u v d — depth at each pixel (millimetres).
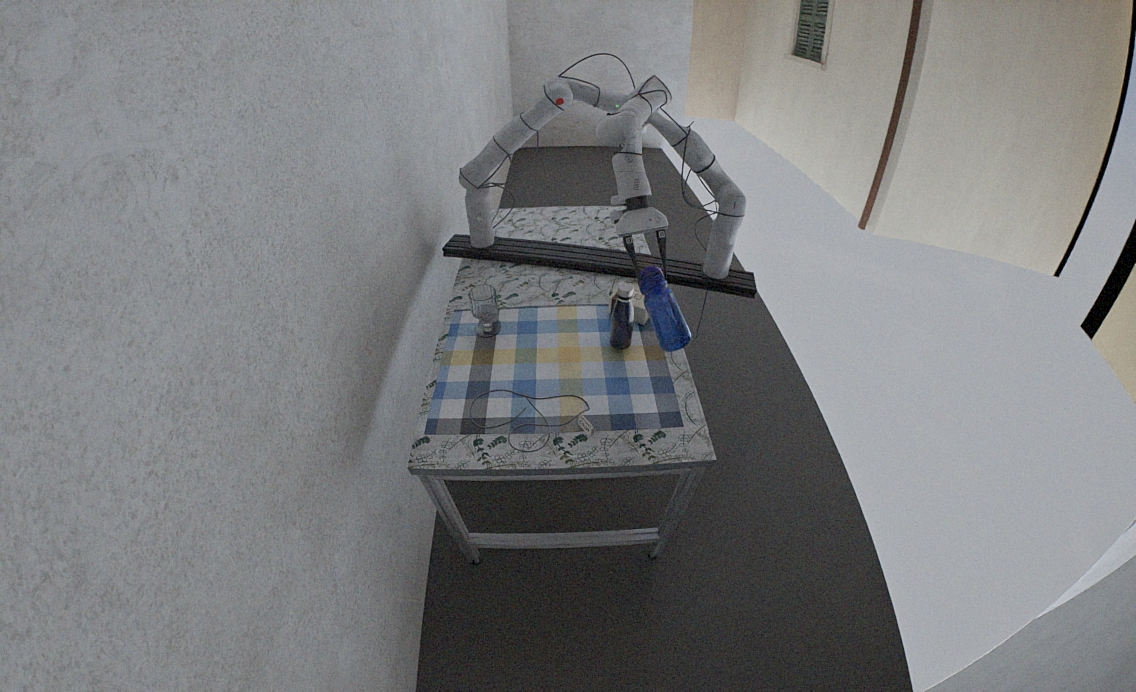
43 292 196
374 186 1076
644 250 1631
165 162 353
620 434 1025
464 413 1076
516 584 1445
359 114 923
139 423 346
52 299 209
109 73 209
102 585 237
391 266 1245
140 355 352
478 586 1436
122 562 278
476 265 1570
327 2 639
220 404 512
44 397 201
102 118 225
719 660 1206
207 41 355
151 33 246
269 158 593
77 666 156
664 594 1401
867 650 1125
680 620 1326
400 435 1308
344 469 918
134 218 320
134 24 212
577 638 1300
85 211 239
